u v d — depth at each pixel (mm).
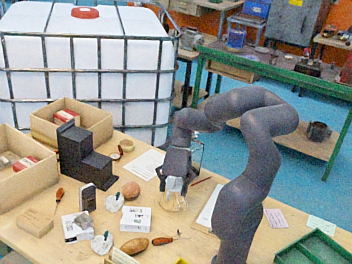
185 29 3691
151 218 1401
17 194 1355
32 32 2078
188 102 3705
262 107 956
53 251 1228
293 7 4205
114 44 2273
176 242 1312
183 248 1292
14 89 2274
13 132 1581
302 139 3251
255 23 4535
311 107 4353
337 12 4563
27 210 1320
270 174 952
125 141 1808
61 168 1556
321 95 4690
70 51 2193
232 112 1017
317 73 2863
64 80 2305
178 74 4827
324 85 2764
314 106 4385
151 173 1634
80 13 2484
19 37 2159
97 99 2389
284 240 1371
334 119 4140
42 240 1262
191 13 4897
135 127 2557
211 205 1489
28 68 2191
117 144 1808
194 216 1433
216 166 3150
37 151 1520
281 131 951
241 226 1014
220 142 3488
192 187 1582
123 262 1157
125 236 1313
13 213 1355
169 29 5879
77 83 2333
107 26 2434
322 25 4606
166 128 2730
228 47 3286
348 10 4490
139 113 2542
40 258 1199
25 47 2161
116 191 1513
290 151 3471
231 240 1023
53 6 2707
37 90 2306
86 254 1230
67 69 2239
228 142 3502
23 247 1230
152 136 2644
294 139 3238
